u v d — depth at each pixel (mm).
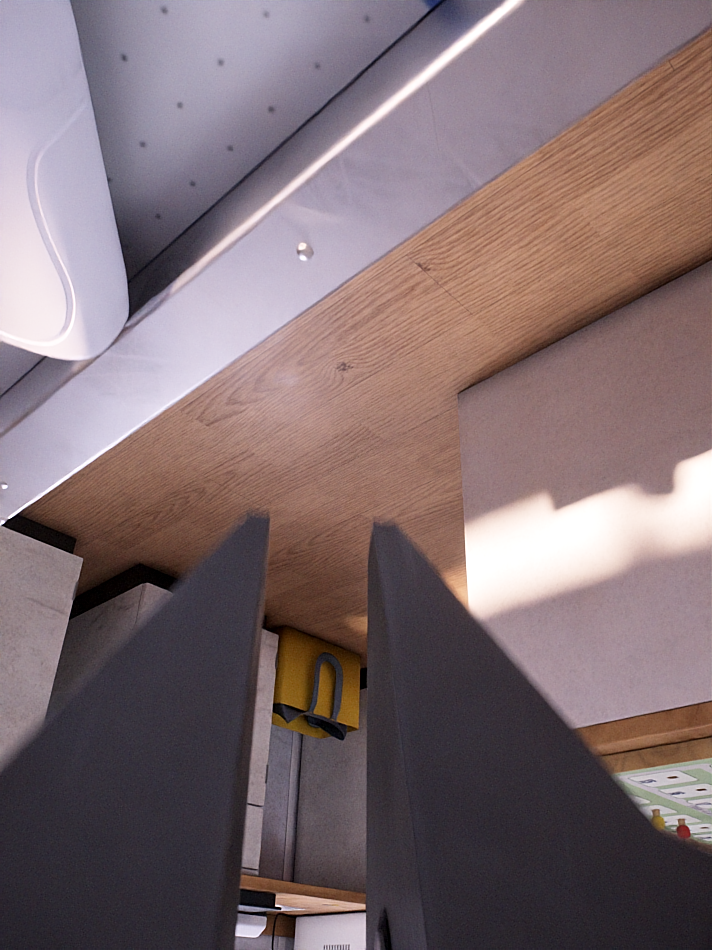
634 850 52
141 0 275
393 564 82
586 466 1336
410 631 71
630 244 1316
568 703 1174
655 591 1154
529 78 258
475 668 67
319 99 304
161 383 391
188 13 278
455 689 65
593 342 1444
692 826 1435
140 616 2176
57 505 2059
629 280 1381
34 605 1972
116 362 379
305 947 2566
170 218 351
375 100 275
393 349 1540
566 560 1284
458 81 260
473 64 255
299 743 3045
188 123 313
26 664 1903
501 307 1441
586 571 1249
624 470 1280
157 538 2192
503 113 269
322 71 294
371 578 88
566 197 1244
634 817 54
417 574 80
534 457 1425
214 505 2039
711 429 1202
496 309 1446
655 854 51
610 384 1375
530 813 54
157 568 2344
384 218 306
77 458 447
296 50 288
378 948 60
